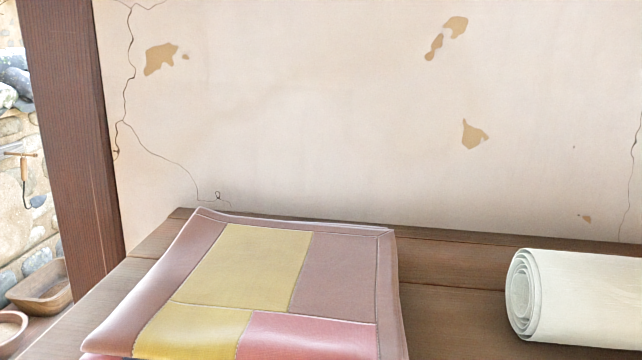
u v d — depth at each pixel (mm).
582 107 432
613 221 469
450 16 417
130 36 456
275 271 329
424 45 428
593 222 472
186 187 510
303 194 497
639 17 399
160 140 493
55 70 472
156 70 465
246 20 438
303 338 257
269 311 282
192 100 473
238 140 483
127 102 481
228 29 443
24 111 2074
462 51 426
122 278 368
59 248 2518
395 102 450
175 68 462
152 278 305
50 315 2048
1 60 2106
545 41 415
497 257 430
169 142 492
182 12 442
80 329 305
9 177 2106
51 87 479
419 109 450
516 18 411
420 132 458
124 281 364
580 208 468
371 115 457
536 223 479
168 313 273
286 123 470
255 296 297
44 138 502
